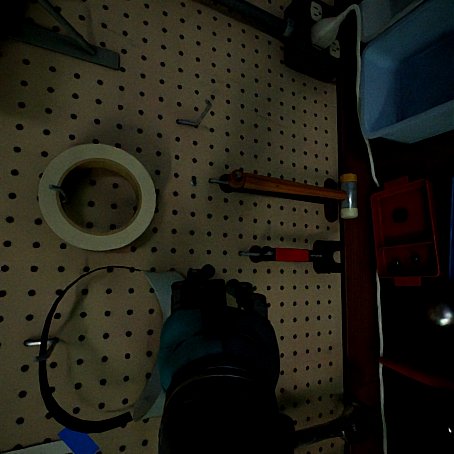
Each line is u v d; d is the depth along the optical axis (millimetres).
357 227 557
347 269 534
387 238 548
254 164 458
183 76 416
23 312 307
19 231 311
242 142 452
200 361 152
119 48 378
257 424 114
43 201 285
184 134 409
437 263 454
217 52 446
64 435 311
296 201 491
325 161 531
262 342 179
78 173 343
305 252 449
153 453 352
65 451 311
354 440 440
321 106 539
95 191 349
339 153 563
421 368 473
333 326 503
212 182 422
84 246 295
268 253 393
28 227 315
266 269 451
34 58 332
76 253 334
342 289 535
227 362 148
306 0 479
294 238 483
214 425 111
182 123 409
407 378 502
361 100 503
